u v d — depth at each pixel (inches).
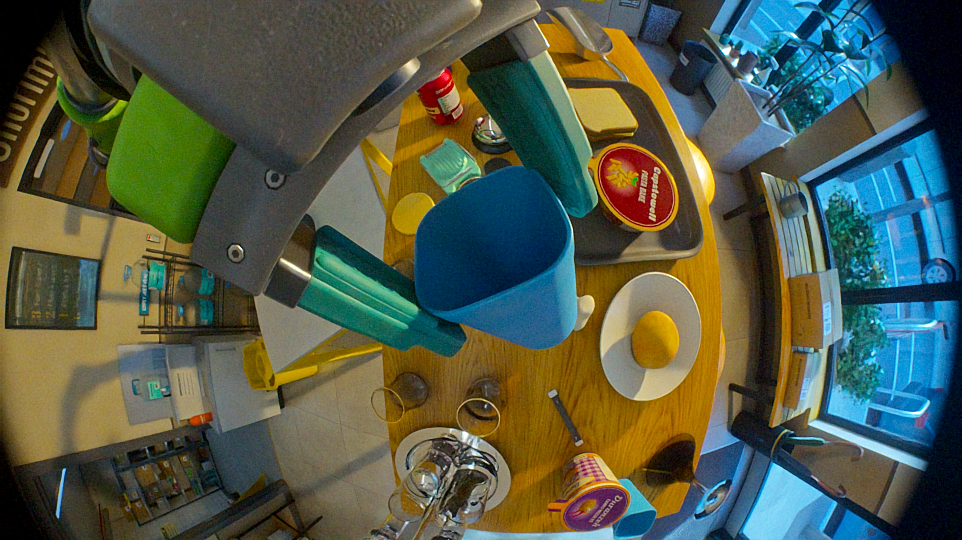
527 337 4.81
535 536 42.42
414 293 3.98
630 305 11.91
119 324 17.86
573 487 9.01
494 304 3.16
